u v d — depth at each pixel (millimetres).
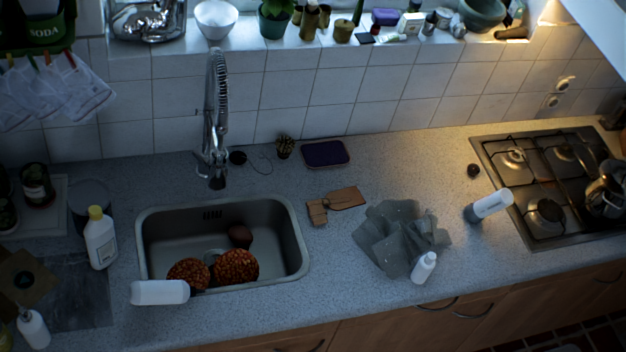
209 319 1508
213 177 1551
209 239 1829
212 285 1737
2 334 1274
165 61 1539
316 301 1599
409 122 2043
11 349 1348
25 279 1464
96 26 1400
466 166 2020
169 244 1790
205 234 1825
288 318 1552
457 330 2117
